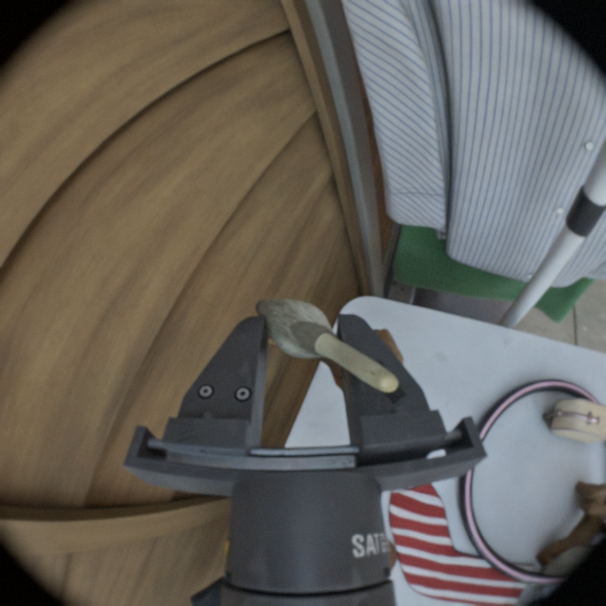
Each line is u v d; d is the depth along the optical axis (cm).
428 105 19.8
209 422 9.5
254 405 11.1
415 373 28.4
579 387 19.2
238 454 8.9
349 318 15.2
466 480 19.9
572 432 16.2
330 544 5.4
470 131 19.9
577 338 74.8
